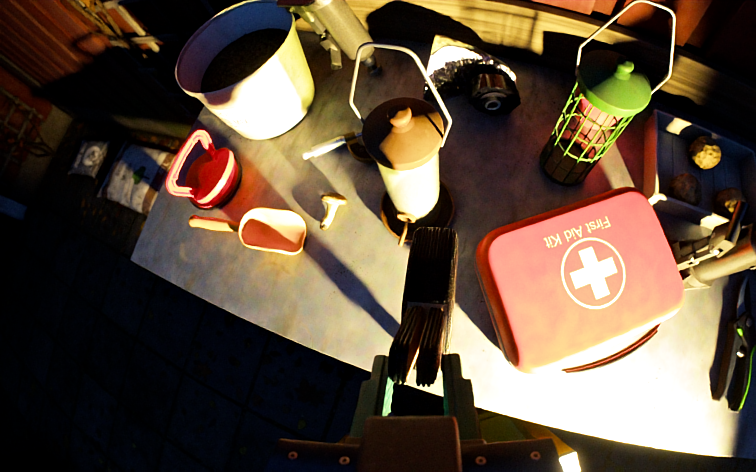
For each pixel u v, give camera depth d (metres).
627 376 0.393
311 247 0.518
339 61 0.537
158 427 1.279
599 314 0.353
